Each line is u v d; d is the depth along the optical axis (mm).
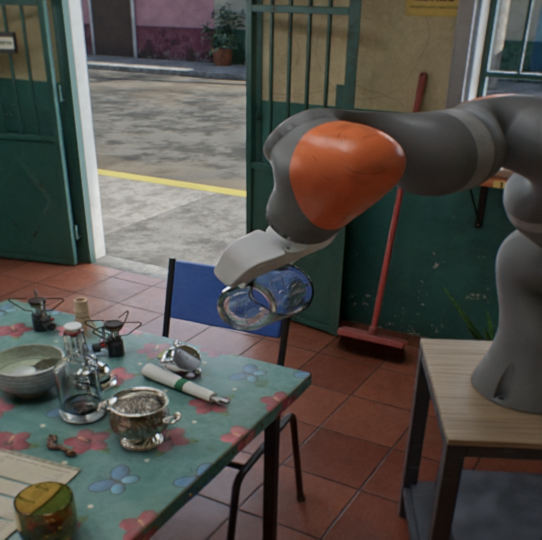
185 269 1946
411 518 1888
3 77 3675
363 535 1998
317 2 2757
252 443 2397
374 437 2437
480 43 2580
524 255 1416
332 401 2647
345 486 2195
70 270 3839
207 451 1247
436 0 2550
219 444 1266
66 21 3359
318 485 2198
